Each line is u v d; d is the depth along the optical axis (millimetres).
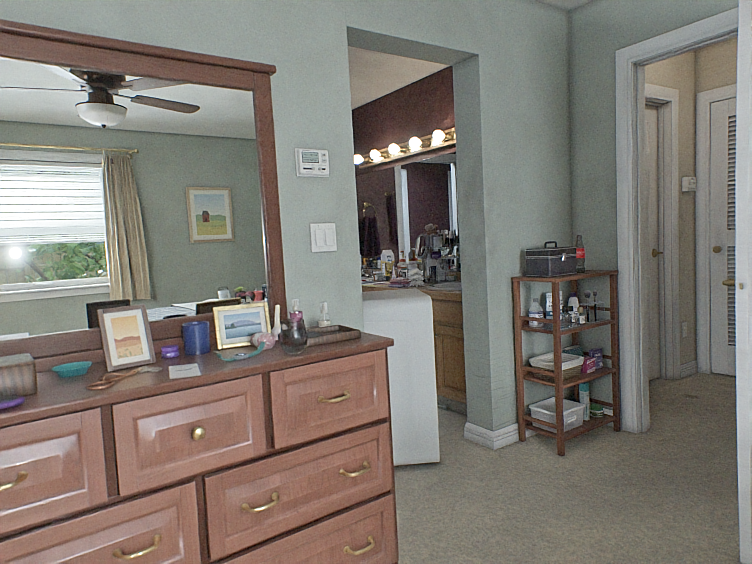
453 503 2310
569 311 3086
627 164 2882
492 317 2830
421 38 2488
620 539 1996
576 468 2586
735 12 2421
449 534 2077
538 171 3005
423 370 2629
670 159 3823
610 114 2949
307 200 2086
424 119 4238
